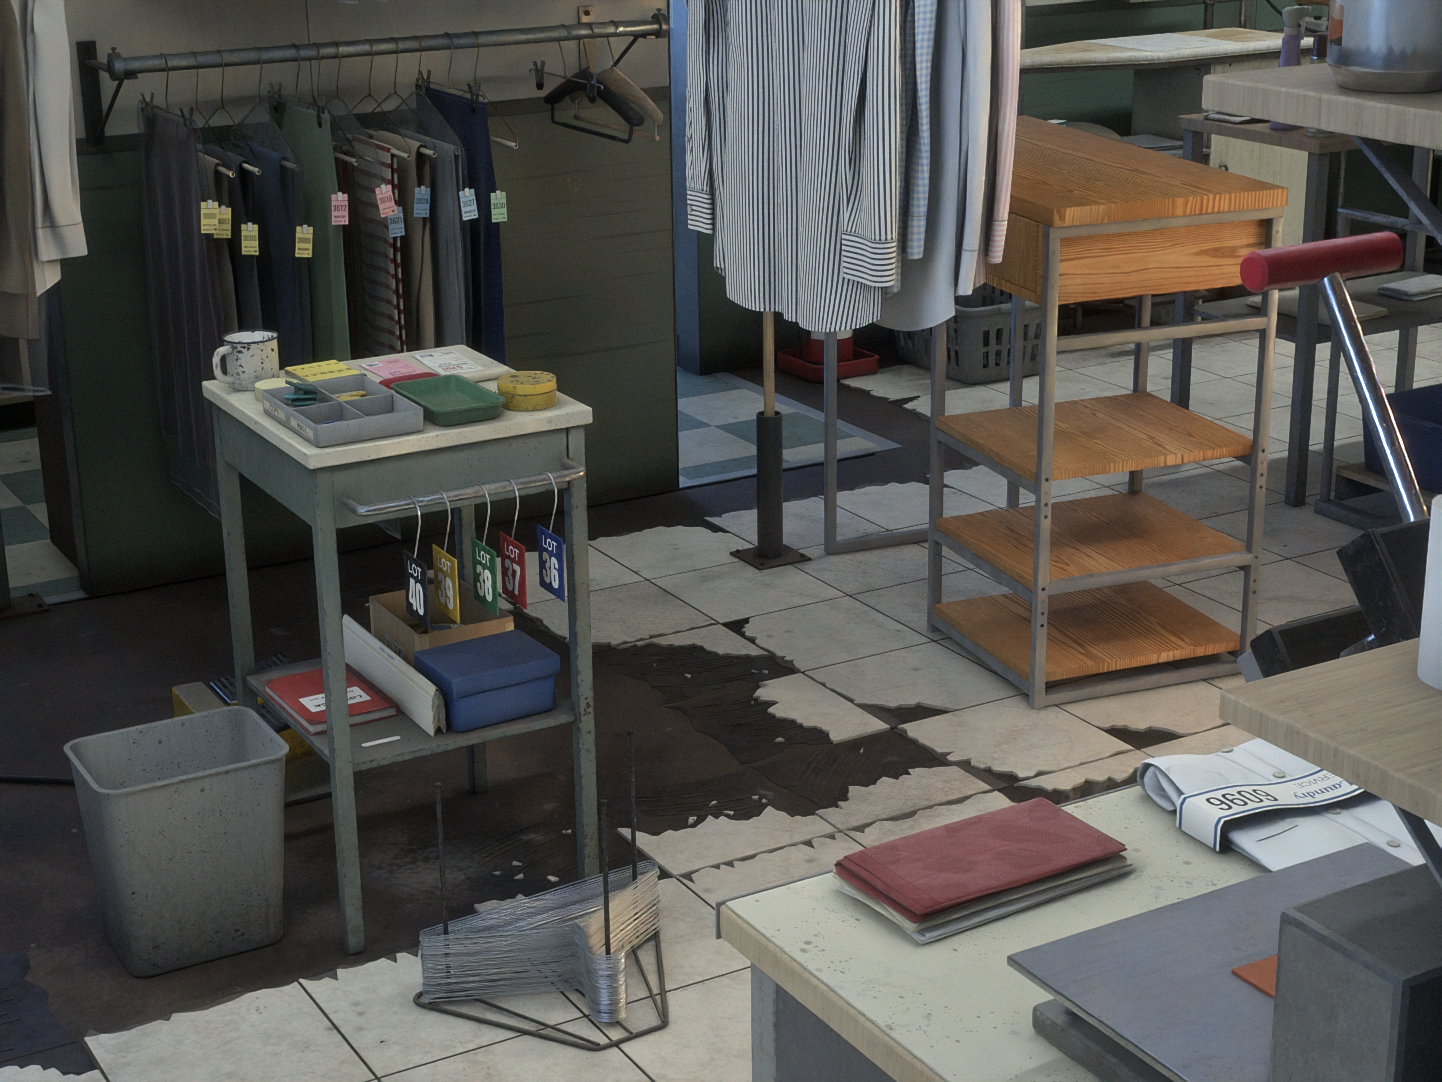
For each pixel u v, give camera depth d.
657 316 5.718
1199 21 7.579
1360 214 5.348
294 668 3.908
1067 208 4.186
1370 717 1.233
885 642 4.856
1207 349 7.207
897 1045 1.634
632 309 5.677
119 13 4.863
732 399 6.720
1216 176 4.470
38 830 4.052
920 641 4.859
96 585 5.180
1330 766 1.207
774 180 3.278
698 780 4.230
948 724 4.440
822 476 5.989
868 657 4.776
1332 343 5.496
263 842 3.569
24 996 3.515
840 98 3.071
